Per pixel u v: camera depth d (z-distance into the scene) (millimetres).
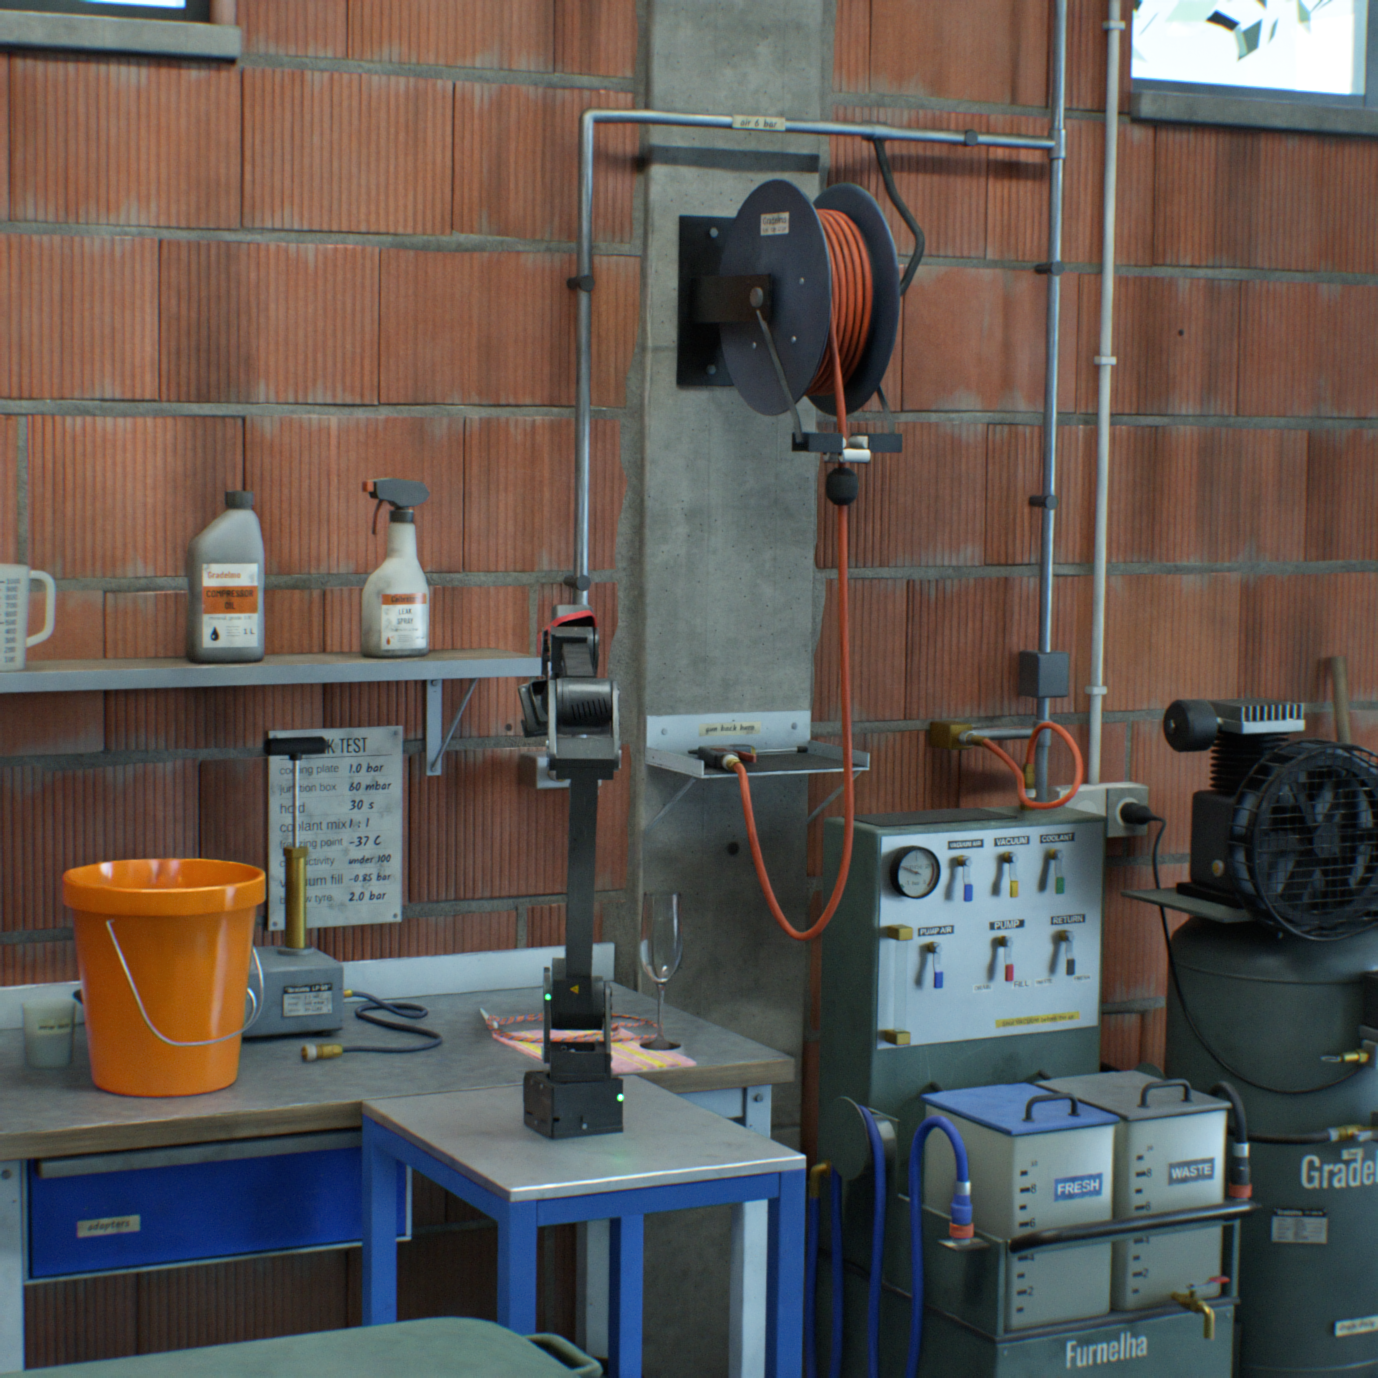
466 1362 2298
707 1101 4132
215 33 4249
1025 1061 4687
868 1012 4549
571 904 3644
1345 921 4655
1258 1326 4759
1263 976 4708
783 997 4824
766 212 4449
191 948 3817
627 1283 4012
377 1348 2324
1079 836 4693
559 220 4543
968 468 4912
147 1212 3783
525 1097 3732
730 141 4637
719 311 4538
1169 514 5103
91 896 3806
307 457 4399
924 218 4829
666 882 4709
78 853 4300
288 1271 4507
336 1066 4046
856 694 4858
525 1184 3456
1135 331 5034
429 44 4422
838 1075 4634
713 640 4706
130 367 4266
